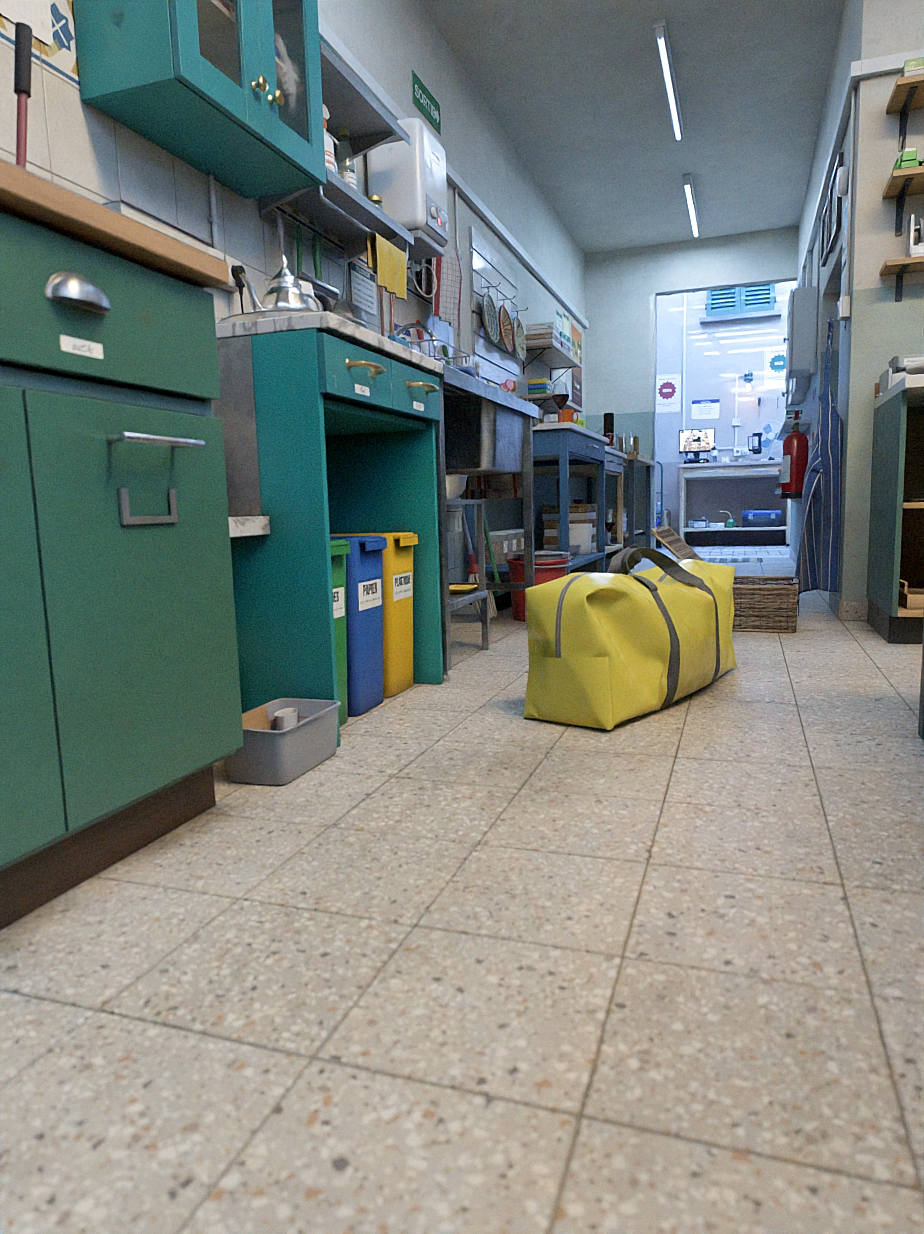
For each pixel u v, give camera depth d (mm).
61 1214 599
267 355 1673
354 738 1826
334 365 1671
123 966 926
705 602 2087
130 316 1124
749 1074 723
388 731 1874
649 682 1919
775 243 6717
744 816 1311
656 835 1247
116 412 1102
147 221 1130
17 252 949
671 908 1022
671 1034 780
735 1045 761
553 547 5379
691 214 6108
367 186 3103
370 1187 614
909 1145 641
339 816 1361
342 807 1402
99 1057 771
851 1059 738
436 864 1168
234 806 1422
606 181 5610
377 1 3156
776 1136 651
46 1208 604
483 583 2842
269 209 2409
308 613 1726
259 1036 795
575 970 892
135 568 1142
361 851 1219
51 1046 791
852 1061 735
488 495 3436
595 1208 590
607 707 1802
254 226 2389
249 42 1896
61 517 1017
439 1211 591
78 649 1047
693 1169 622
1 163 892
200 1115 693
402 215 3003
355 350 1760
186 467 1243
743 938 947
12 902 1029
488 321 4460
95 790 1079
